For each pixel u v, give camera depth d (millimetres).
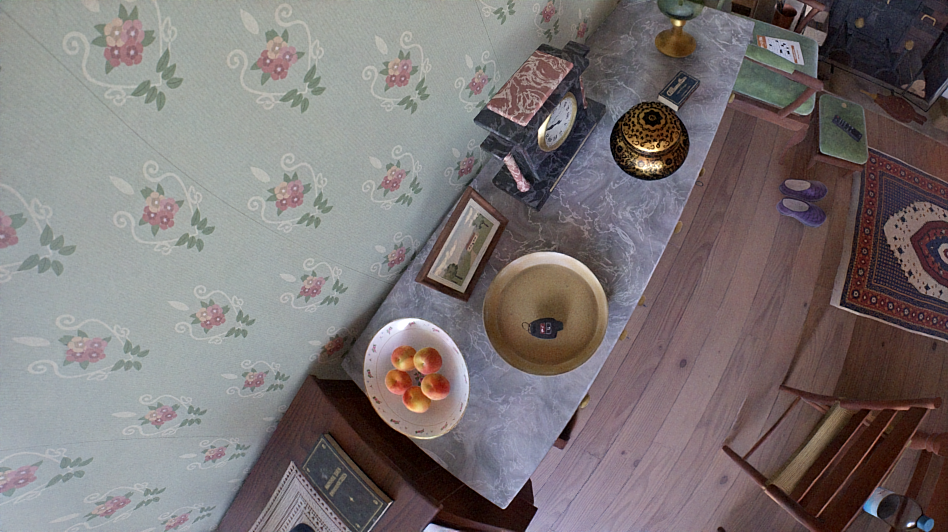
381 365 431
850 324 1104
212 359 217
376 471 299
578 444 934
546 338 531
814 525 254
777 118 1437
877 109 1793
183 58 190
